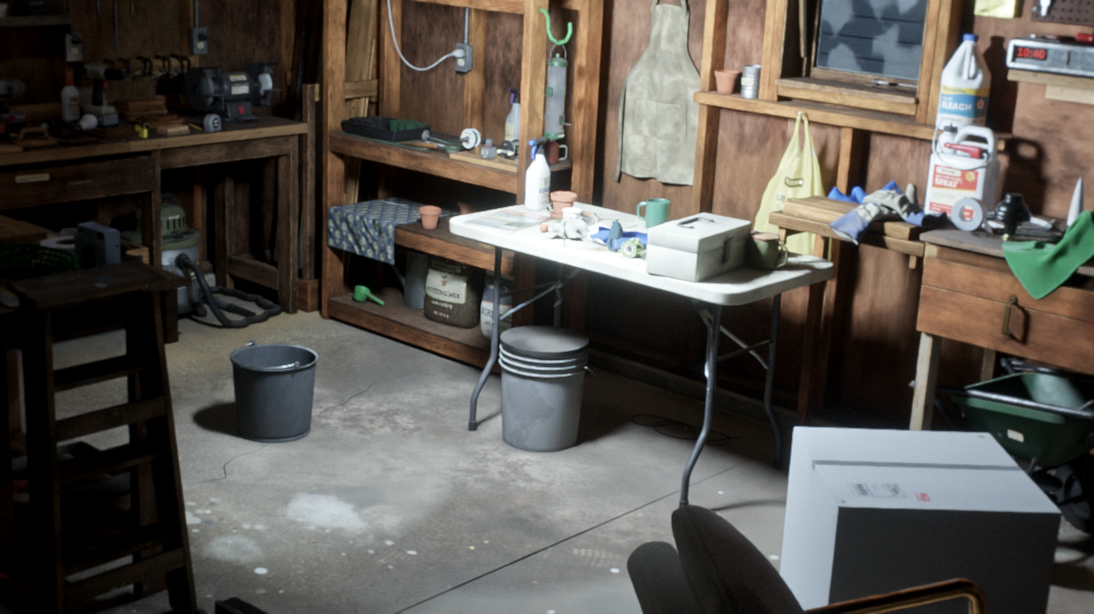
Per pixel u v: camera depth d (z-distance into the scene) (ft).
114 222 21.286
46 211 20.448
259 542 13.930
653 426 17.393
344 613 12.666
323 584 13.165
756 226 17.055
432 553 13.875
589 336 19.742
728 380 18.234
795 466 12.612
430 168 19.027
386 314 20.264
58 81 20.050
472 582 13.338
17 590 6.844
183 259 20.162
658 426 17.461
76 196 18.126
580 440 16.898
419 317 20.200
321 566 13.506
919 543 11.228
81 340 19.578
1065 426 13.609
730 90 17.516
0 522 11.565
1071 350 13.164
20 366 18.460
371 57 21.297
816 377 17.695
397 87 21.032
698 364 18.791
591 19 18.218
